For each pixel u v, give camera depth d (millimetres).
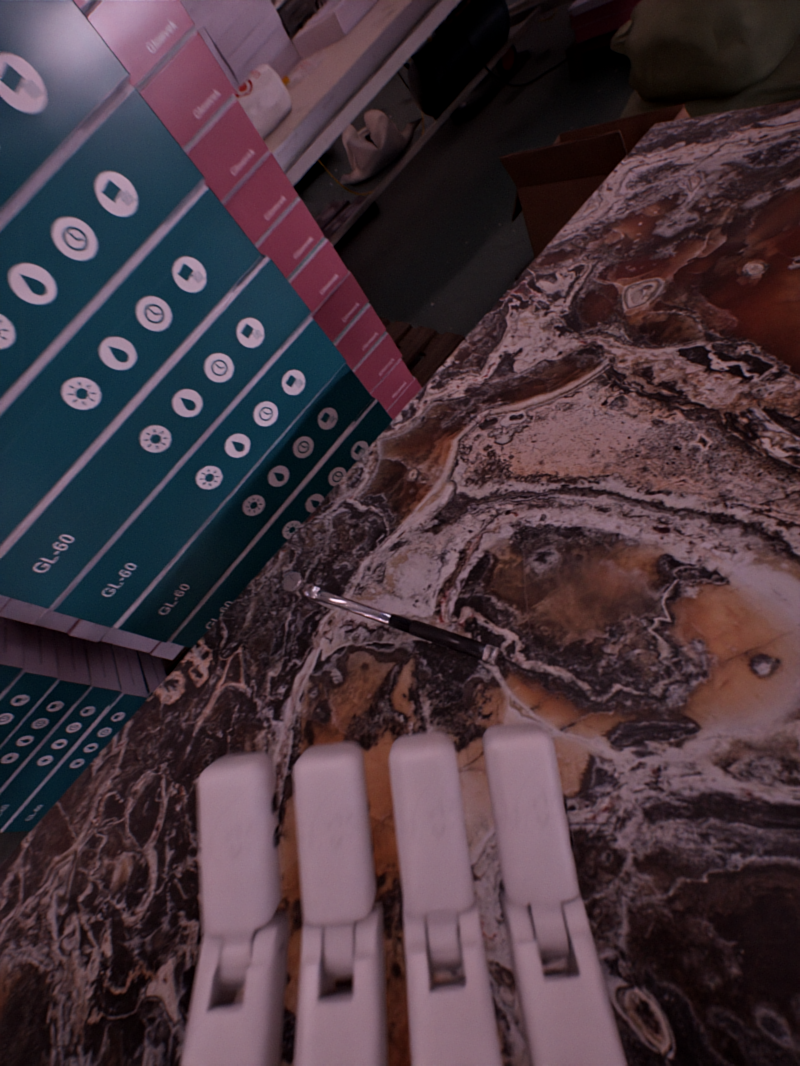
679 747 235
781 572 248
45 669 1113
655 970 202
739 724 227
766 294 333
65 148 384
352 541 432
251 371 562
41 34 346
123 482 533
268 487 665
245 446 605
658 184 453
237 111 743
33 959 387
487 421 417
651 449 321
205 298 498
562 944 78
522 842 81
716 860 208
